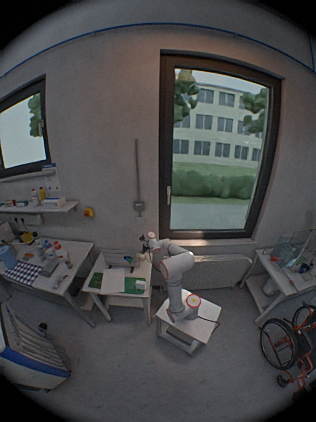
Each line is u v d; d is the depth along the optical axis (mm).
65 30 471
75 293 1526
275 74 720
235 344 1135
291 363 559
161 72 832
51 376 508
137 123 975
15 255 1105
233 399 579
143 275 1236
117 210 1327
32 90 753
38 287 854
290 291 966
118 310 1561
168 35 618
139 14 490
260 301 1392
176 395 698
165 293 1845
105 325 1351
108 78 788
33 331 747
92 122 950
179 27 574
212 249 1572
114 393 668
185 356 1078
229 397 609
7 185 1147
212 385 761
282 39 485
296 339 653
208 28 543
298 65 597
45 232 1465
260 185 1260
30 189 1193
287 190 1225
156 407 582
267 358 861
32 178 1137
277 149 1077
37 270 1007
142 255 1409
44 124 944
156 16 510
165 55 756
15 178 1085
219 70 793
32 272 971
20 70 572
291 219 1399
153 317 1512
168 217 1424
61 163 1092
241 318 1425
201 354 1085
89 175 1160
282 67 654
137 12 476
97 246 1546
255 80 807
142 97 880
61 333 1123
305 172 1119
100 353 1033
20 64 514
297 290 924
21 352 396
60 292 869
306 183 1177
